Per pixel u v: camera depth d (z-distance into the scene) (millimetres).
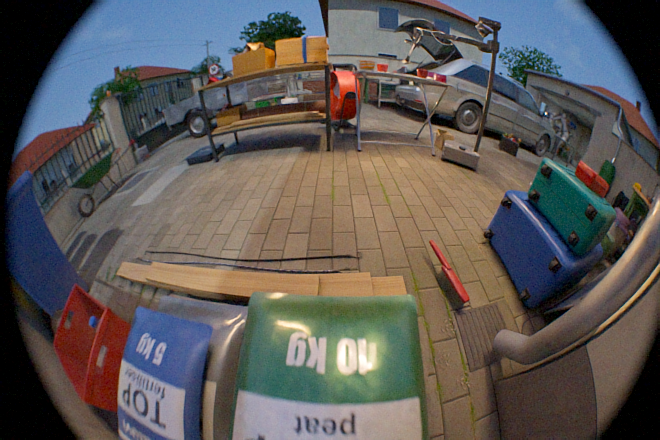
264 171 1326
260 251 762
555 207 407
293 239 813
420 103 2552
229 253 749
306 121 1404
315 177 1223
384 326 271
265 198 1053
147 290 561
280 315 289
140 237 812
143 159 2282
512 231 605
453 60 2201
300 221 900
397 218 914
